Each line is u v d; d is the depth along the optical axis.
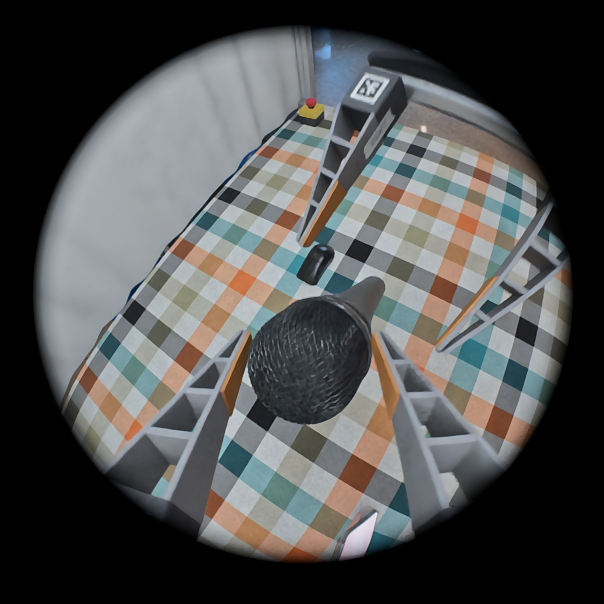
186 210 0.669
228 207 0.700
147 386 0.523
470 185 0.645
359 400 0.471
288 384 0.075
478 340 0.486
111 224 0.493
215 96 0.564
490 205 0.613
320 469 0.430
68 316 0.490
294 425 0.465
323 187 0.114
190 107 0.517
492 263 0.548
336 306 0.096
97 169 0.411
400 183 0.669
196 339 0.555
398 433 0.064
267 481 0.429
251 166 0.759
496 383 0.449
